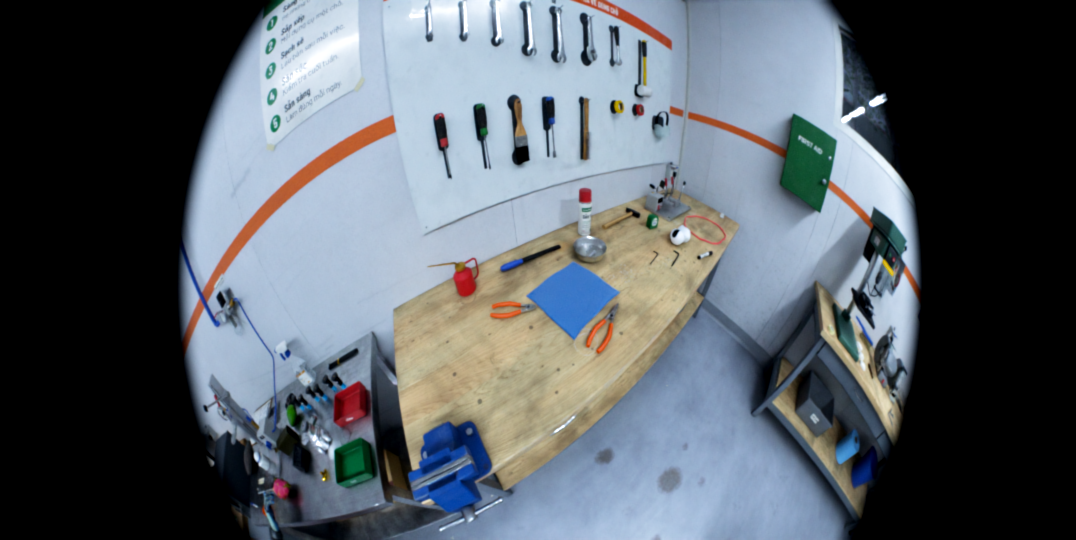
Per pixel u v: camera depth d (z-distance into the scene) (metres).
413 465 0.378
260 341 0.305
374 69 0.342
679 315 1.505
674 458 1.008
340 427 0.423
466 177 0.717
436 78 0.476
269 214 0.259
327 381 0.479
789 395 0.811
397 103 0.444
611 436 1.186
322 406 0.453
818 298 0.612
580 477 1.027
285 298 0.396
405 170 0.570
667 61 0.917
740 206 1.199
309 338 0.522
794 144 0.560
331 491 0.261
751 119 0.835
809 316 0.762
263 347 0.321
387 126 0.472
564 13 0.536
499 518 0.859
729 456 0.893
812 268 0.730
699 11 0.662
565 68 0.688
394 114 0.456
